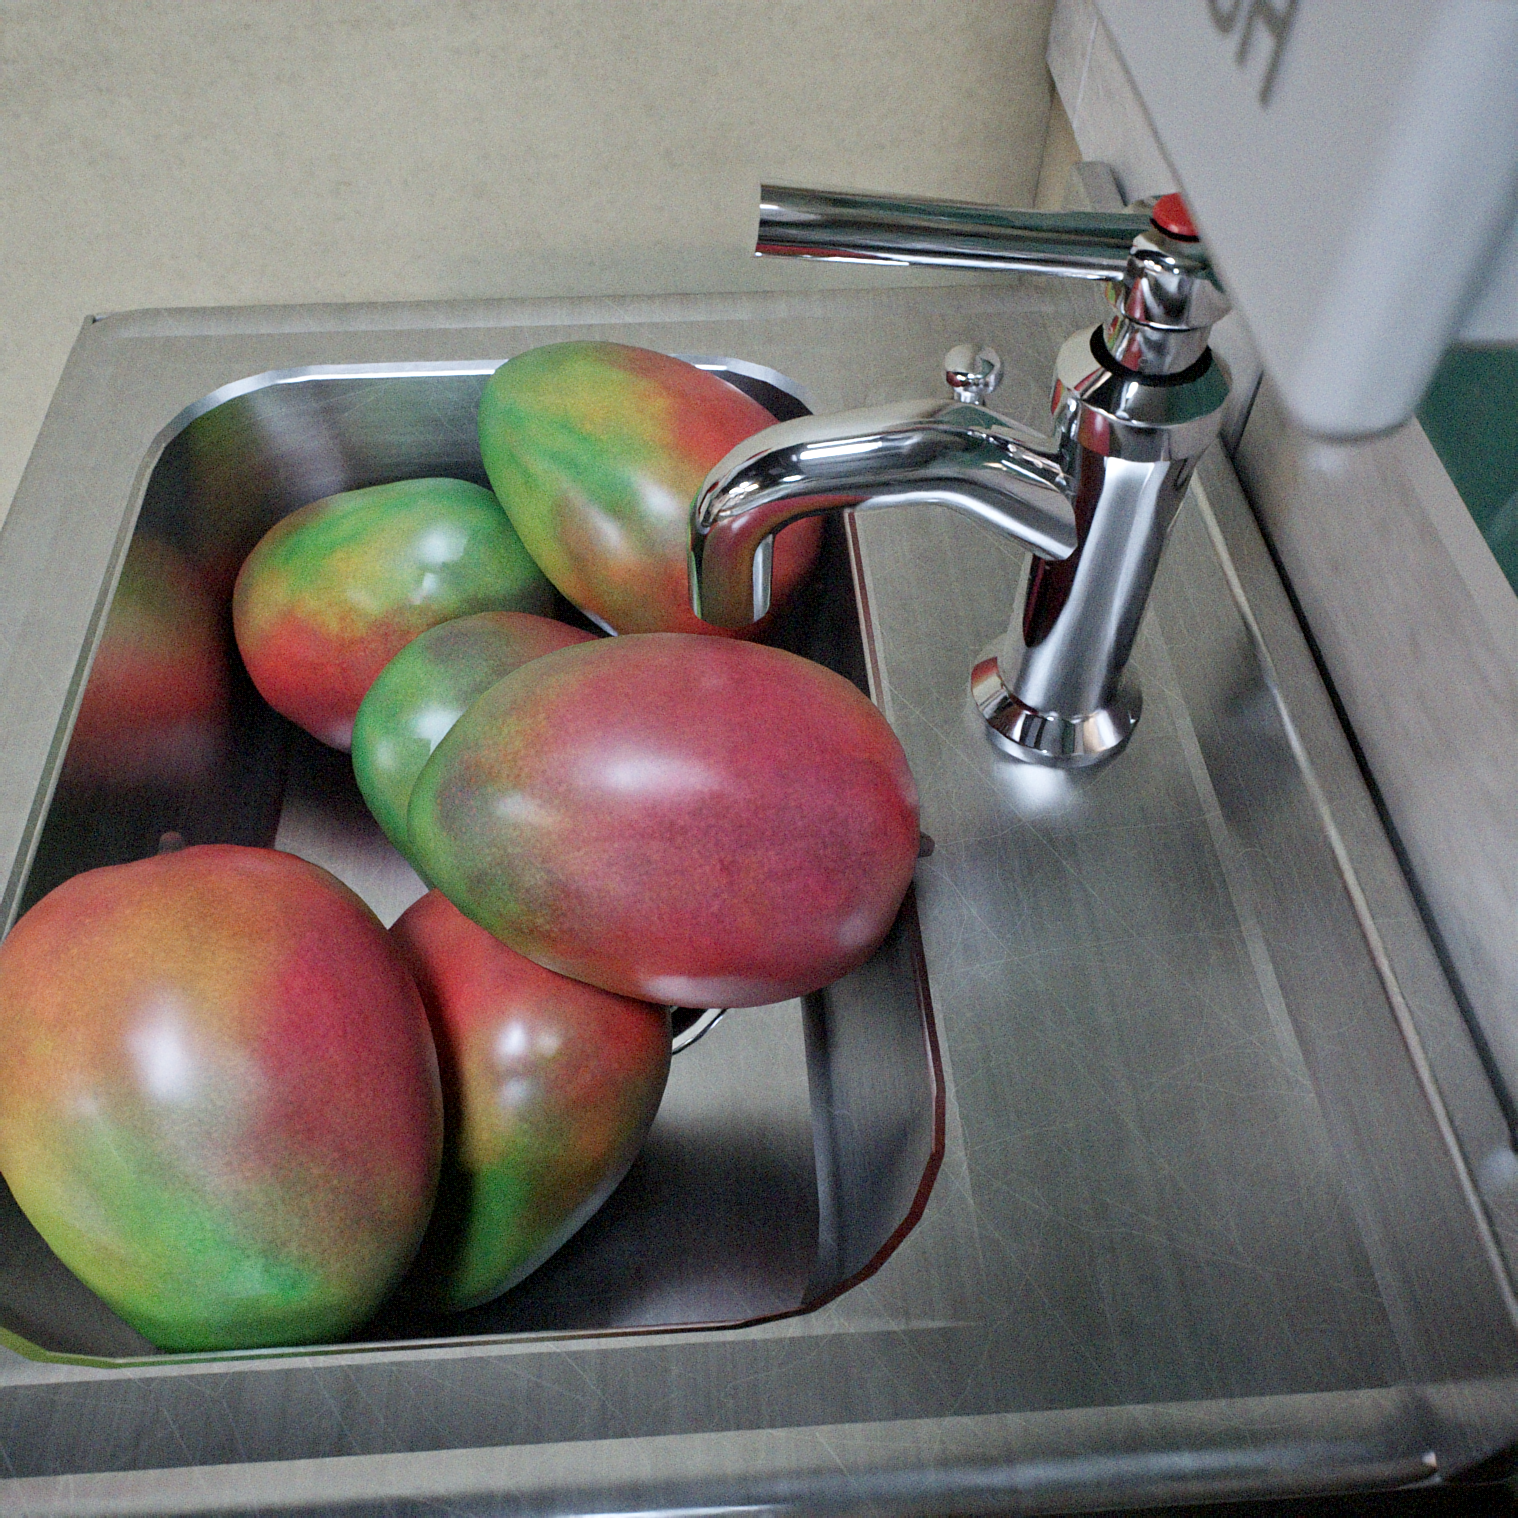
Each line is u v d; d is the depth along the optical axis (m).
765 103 0.566
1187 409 0.290
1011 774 0.372
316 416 0.489
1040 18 0.546
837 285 0.634
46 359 0.638
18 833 0.357
